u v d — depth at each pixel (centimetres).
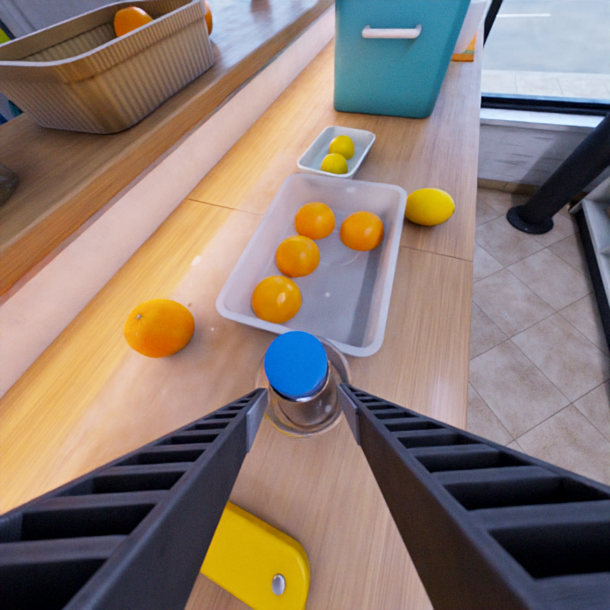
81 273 34.6
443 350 28.5
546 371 106.8
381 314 31.6
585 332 114.1
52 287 31.8
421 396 26.2
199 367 29.9
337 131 51.3
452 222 38.8
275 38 50.6
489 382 106.4
